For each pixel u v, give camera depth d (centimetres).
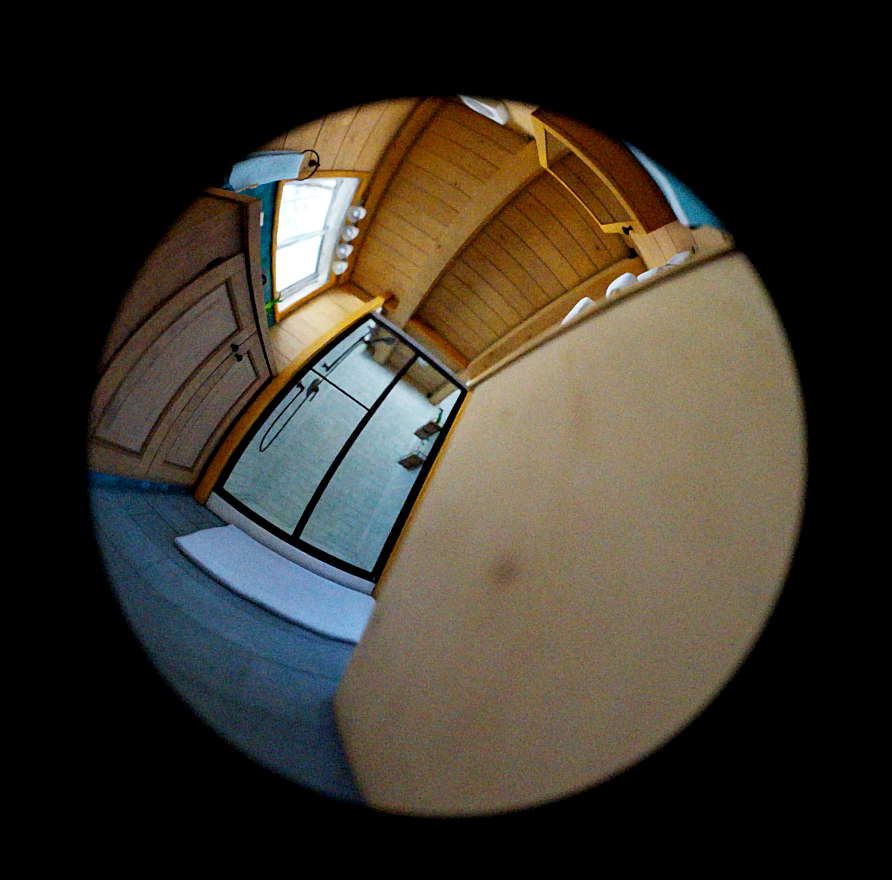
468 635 15.0
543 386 29.2
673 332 11.8
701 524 6.0
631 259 49.3
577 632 9.0
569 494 16.5
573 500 15.8
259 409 78.4
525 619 12.5
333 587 79.9
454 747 6.2
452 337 162.5
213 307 24.6
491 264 97.2
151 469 22.8
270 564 61.1
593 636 8.0
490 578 17.8
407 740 8.2
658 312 14.2
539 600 12.8
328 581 82.6
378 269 120.3
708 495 6.2
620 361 18.0
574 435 19.5
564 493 17.0
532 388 31.6
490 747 5.2
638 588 7.7
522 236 73.5
